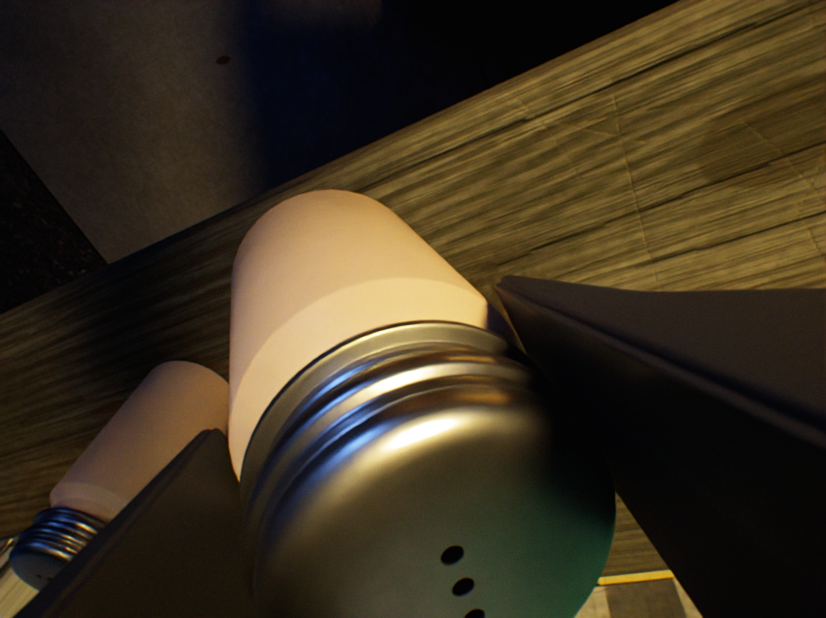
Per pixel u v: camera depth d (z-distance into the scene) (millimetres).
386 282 59
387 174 194
